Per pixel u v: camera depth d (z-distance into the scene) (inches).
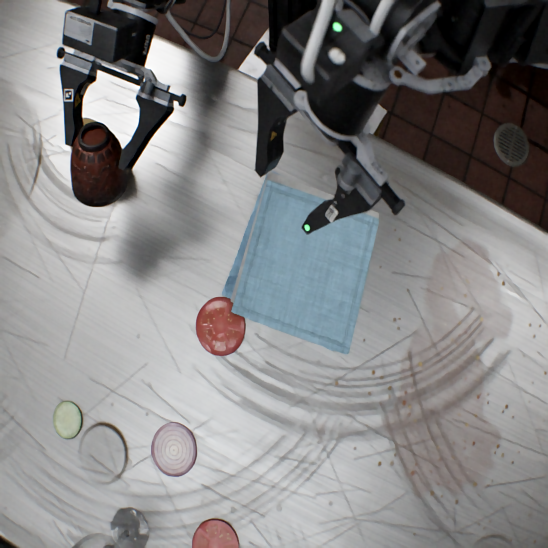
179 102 21.82
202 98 29.11
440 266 27.57
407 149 66.02
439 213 28.03
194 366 26.78
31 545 25.20
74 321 27.14
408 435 26.19
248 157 28.54
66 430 26.06
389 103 67.04
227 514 25.60
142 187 28.29
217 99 29.10
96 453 26.05
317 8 10.99
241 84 29.24
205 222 27.97
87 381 26.64
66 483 25.78
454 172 65.55
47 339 26.99
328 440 26.18
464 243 27.77
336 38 11.55
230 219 27.99
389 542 25.33
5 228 27.98
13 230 27.96
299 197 28.02
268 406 26.46
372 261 27.62
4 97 29.31
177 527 25.48
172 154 28.59
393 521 25.50
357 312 27.08
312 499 25.71
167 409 26.43
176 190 28.26
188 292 27.38
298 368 26.76
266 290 27.24
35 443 26.10
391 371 26.72
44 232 27.92
